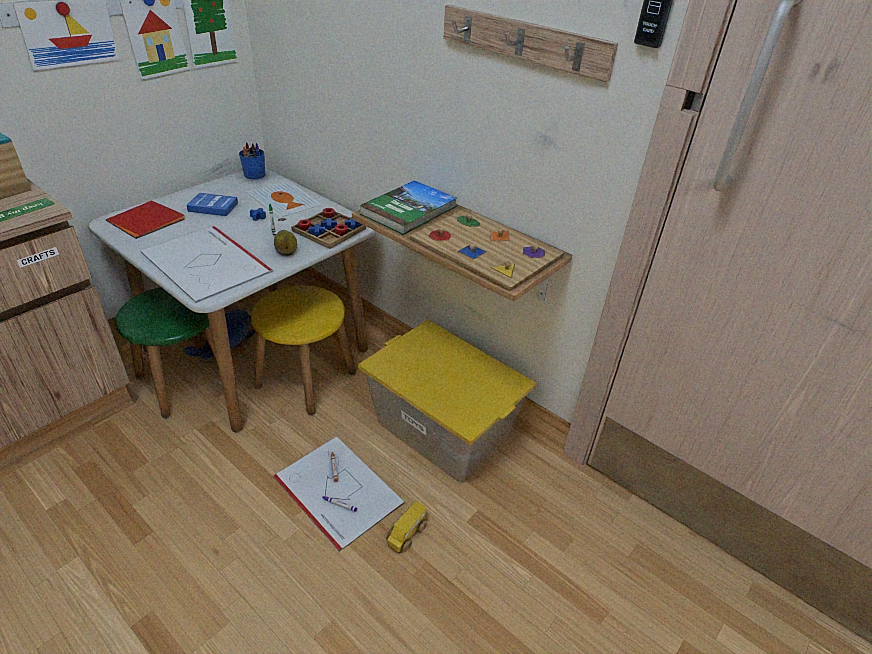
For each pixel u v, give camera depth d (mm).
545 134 1315
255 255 1588
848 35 896
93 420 1720
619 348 1430
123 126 1689
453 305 1777
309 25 1658
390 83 1553
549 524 1539
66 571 1372
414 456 1690
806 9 916
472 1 1290
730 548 1482
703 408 1356
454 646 1288
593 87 1195
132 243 1602
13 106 1470
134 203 1812
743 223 1118
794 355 1164
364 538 1479
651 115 1143
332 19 1589
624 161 1220
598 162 1260
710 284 1214
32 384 1487
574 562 1459
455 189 1565
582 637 1317
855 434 1153
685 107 1096
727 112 1053
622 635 1326
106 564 1390
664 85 1103
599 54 1142
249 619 1309
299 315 1718
